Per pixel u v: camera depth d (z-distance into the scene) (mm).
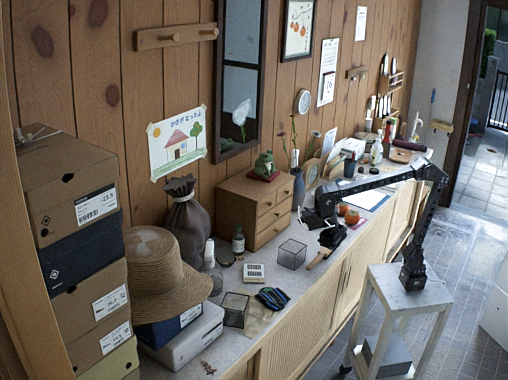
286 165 2158
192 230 1460
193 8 1311
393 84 3040
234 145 1718
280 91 1906
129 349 962
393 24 2937
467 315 2643
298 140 2187
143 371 1146
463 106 3579
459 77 3518
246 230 1686
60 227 677
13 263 454
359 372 1996
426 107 3807
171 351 1101
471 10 3210
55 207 657
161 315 1054
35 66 930
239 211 1672
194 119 1489
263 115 1849
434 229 3654
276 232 1774
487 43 6034
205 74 1465
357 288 2279
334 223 1572
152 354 1183
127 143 1269
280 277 1579
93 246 762
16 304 469
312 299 1692
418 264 1705
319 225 1571
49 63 961
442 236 3550
